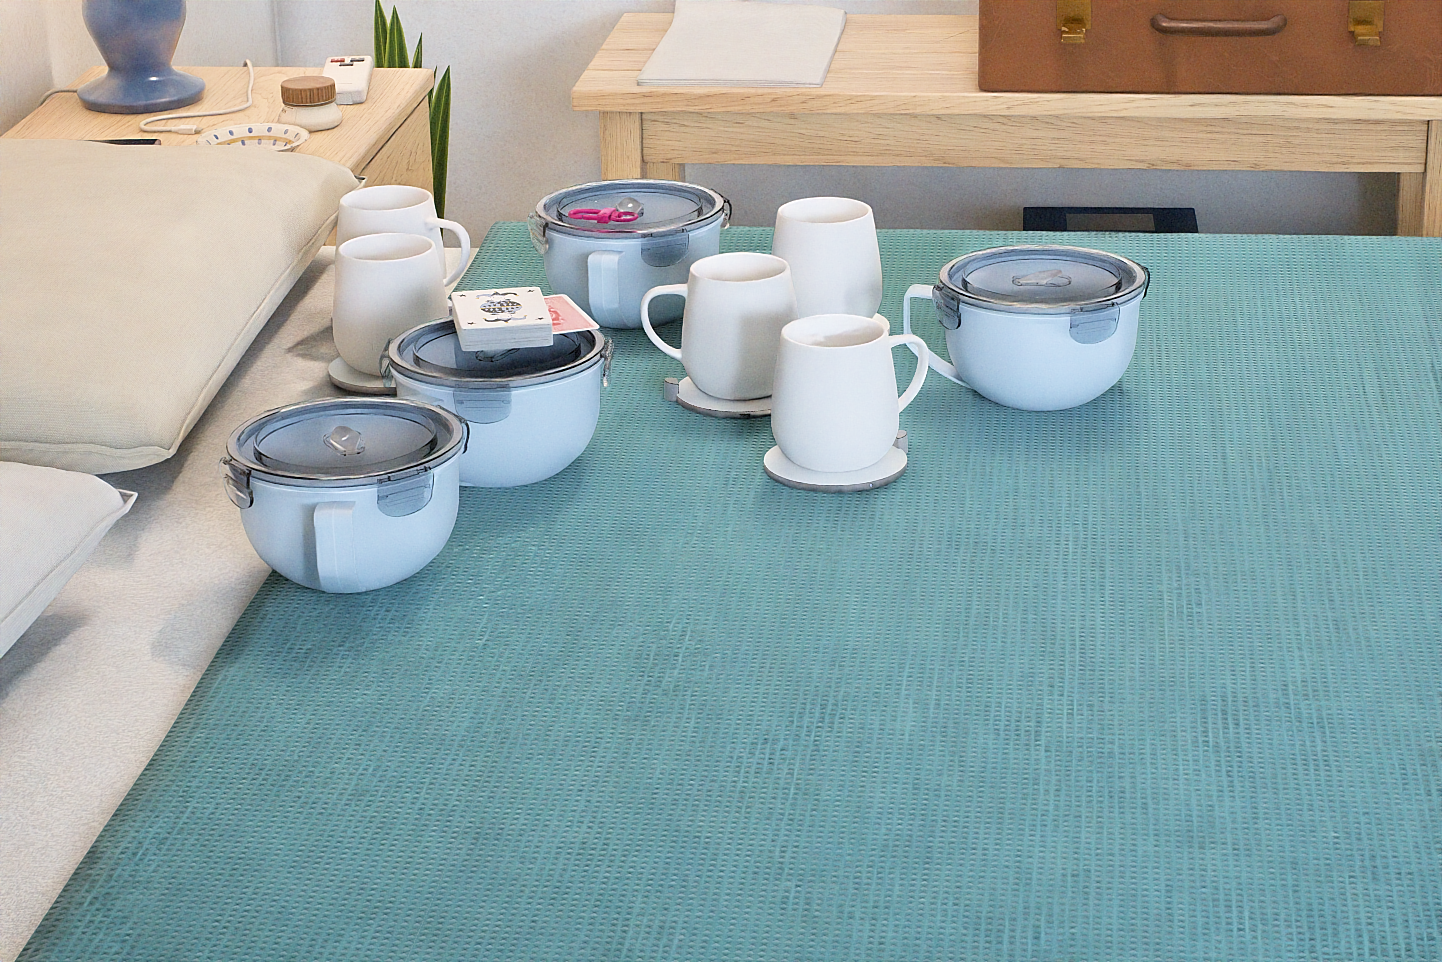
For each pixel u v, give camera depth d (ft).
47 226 7.465
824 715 5.811
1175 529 6.624
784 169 13.940
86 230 7.444
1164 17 11.677
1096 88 11.868
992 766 5.597
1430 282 8.163
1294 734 5.690
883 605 6.283
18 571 5.938
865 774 5.579
